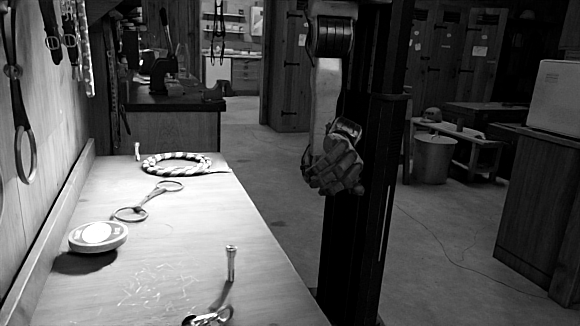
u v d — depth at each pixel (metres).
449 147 3.921
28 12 0.659
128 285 0.665
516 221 2.478
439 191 3.838
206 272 0.715
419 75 6.323
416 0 5.937
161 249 0.782
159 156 1.321
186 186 1.116
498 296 2.235
